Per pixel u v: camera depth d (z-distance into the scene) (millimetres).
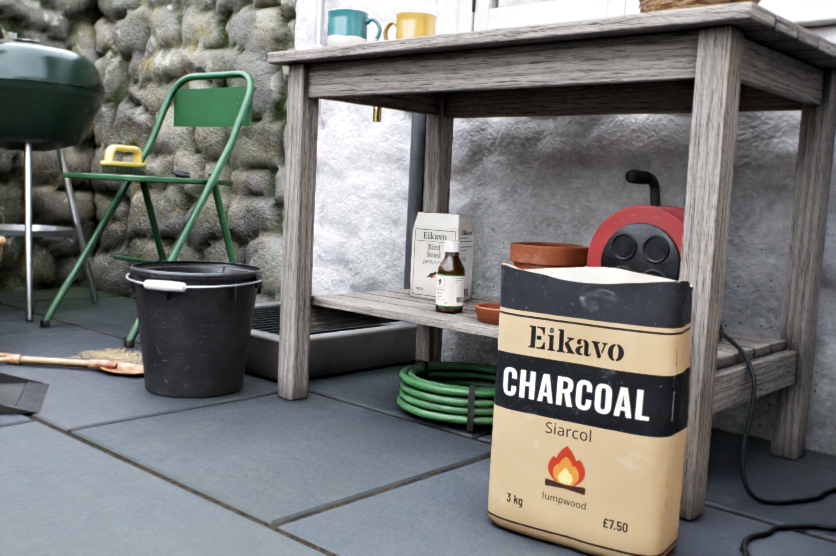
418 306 1782
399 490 1329
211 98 2752
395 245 2382
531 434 1153
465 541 1148
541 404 1142
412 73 1592
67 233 2834
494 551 1121
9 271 3312
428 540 1145
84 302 3111
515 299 1159
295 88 1787
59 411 1674
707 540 1192
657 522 1080
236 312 1832
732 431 1780
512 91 1978
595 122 1964
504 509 1182
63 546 1069
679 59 1251
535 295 1140
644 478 1074
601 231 1525
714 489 1404
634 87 1777
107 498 1235
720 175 1208
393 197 2391
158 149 3180
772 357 1489
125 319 2786
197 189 3009
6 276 3309
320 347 2053
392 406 1838
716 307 1244
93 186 3466
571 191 2010
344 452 1505
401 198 2377
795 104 1569
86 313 2867
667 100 1731
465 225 1881
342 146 2500
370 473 1402
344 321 1949
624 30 1269
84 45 3411
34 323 2634
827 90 1519
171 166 3112
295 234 1806
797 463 1570
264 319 2319
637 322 1067
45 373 1982
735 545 1179
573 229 2017
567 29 1326
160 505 1218
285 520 1198
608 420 1090
